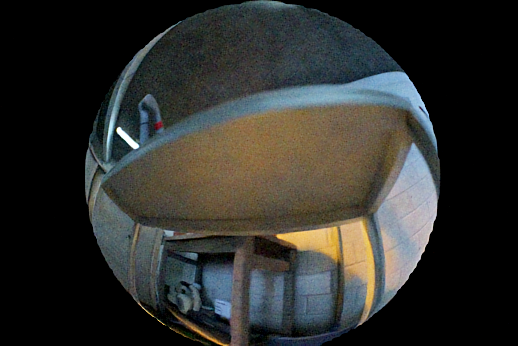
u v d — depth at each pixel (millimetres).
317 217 348
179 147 166
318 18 574
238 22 749
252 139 157
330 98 124
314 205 334
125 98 1197
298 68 1212
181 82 1297
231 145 164
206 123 153
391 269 325
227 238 530
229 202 336
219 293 794
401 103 100
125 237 664
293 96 143
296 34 869
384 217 504
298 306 498
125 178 226
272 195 306
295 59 1130
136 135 1831
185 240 716
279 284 642
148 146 188
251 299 656
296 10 520
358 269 455
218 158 232
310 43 938
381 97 114
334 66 1110
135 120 1592
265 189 291
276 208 348
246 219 398
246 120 139
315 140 198
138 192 343
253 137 155
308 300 496
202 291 880
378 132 170
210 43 950
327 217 339
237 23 761
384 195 235
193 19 515
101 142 1724
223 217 404
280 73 1281
